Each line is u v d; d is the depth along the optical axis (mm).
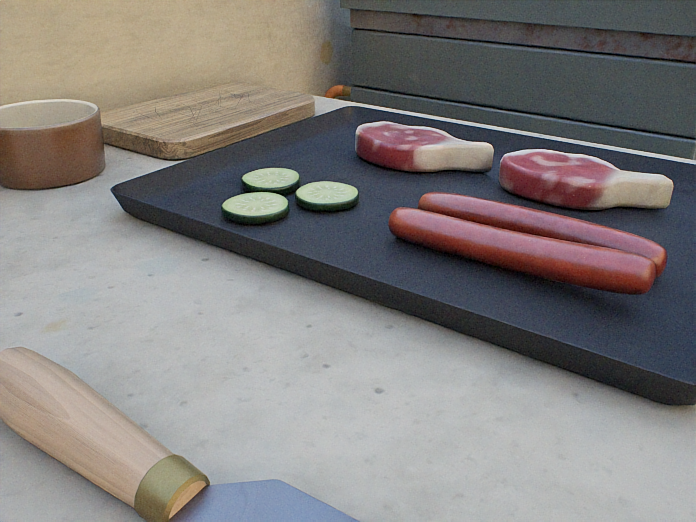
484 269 362
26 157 459
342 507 216
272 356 291
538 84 716
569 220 366
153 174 451
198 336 305
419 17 767
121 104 674
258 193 444
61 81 613
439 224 371
